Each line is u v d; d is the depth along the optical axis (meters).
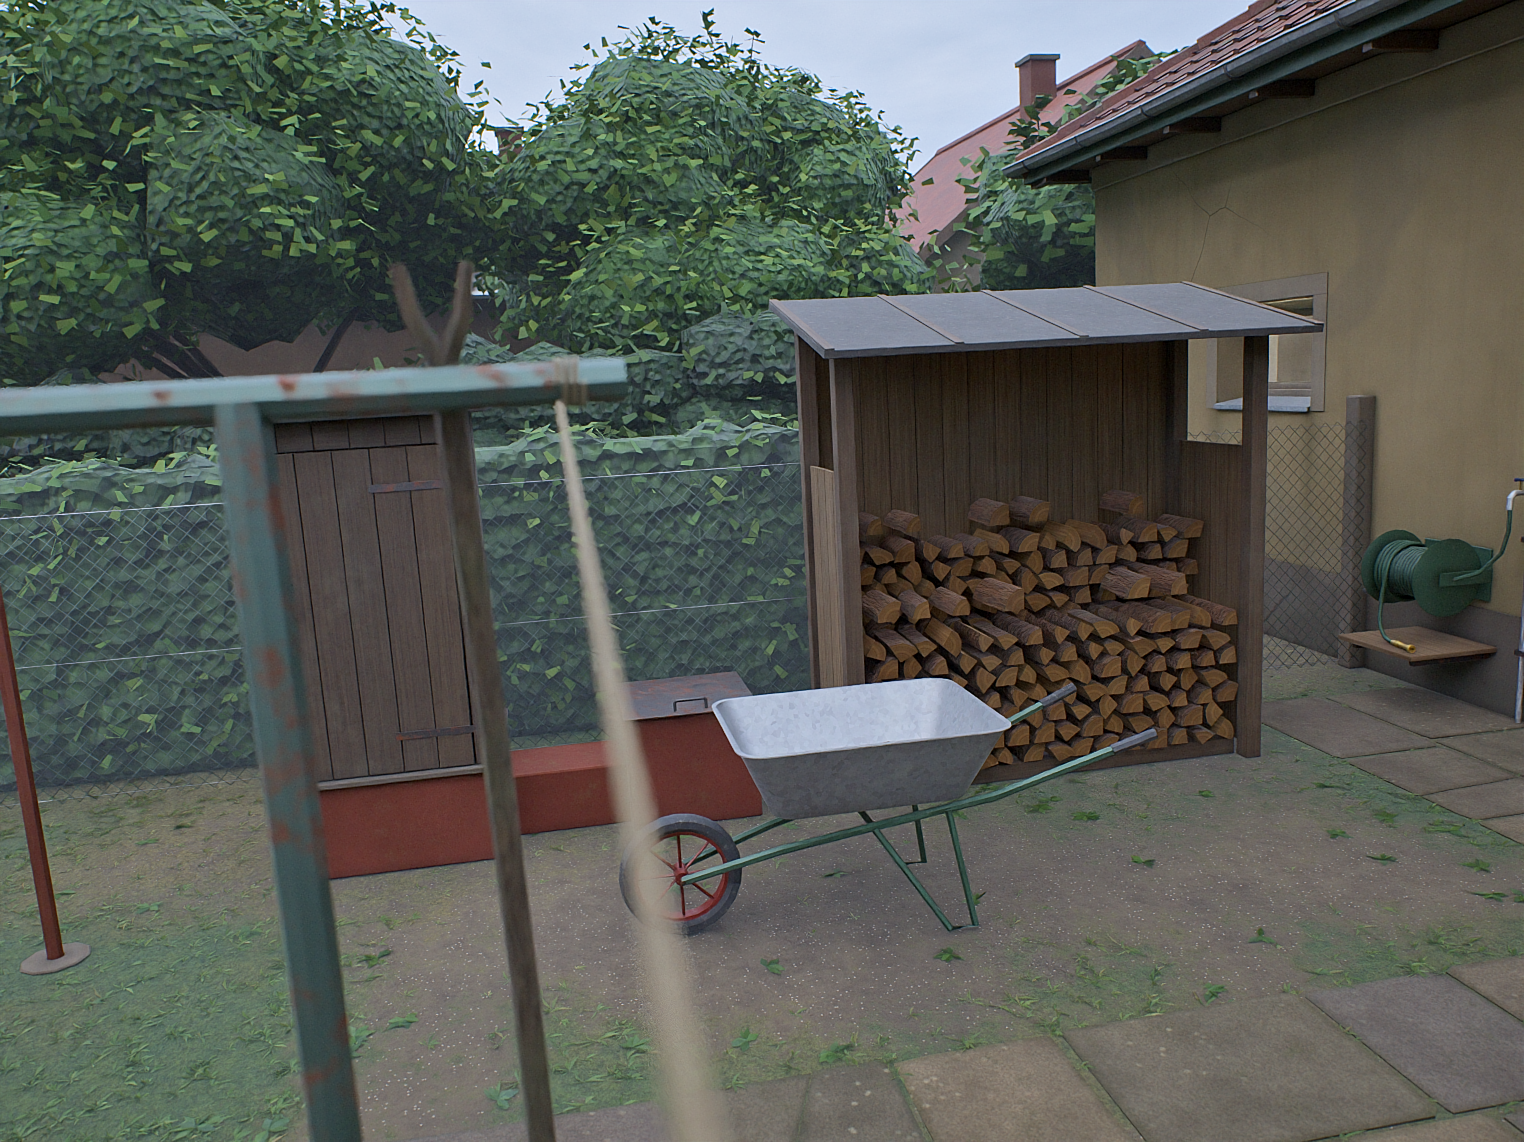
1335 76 5.811
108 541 5.093
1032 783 3.432
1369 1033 2.826
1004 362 4.985
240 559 0.983
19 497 4.998
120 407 0.947
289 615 1.007
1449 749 4.747
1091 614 4.770
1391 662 5.801
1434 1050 2.743
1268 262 6.512
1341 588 5.993
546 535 5.413
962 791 3.420
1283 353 8.468
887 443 4.943
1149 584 4.609
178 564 5.162
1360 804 4.238
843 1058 2.851
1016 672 4.588
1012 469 5.070
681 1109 0.187
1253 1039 2.825
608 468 5.449
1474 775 4.446
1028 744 4.677
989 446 5.031
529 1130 1.330
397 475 3.904
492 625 1.119
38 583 5.067
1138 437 5.155
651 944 0.232
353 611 3.947
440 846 4.124
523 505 5.403
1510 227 4.888
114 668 5.182
